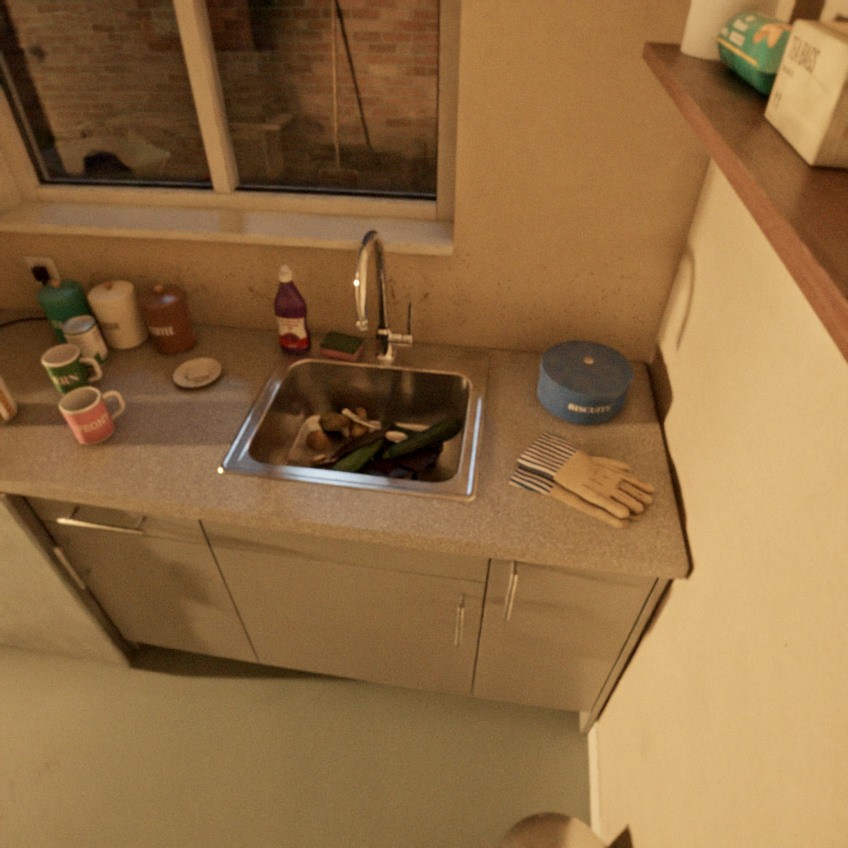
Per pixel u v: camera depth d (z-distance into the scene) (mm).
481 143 1170
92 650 1683
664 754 1041
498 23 1026
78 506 1244
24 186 1522
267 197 1448
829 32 450
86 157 3881
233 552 1267
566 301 1377
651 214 1211
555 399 1267
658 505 1105
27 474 1166
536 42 1037
